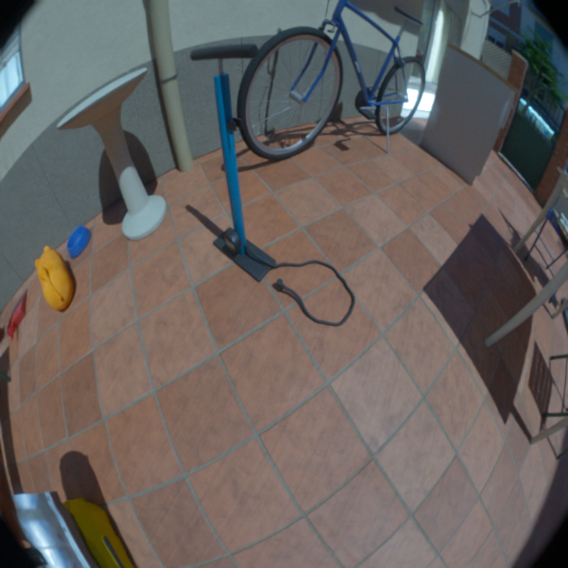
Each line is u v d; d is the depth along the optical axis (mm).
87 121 412
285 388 608
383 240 906
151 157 1020
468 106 978
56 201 720
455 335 686
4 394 347
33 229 658
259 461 504
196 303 732
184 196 1023
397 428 543
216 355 650
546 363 554
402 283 799
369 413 570
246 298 750
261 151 1033
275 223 928
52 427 412
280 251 853
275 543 380
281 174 1114
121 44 489
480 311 739
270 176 1102
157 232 897
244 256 818
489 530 245
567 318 633
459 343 670
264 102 1194
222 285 772
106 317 681
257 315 721
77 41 294
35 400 434
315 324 711
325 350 669
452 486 412
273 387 609
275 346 670
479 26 1039
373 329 704
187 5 533
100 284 752
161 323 689
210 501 433
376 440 529
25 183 485
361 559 337
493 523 256
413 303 757
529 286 830
